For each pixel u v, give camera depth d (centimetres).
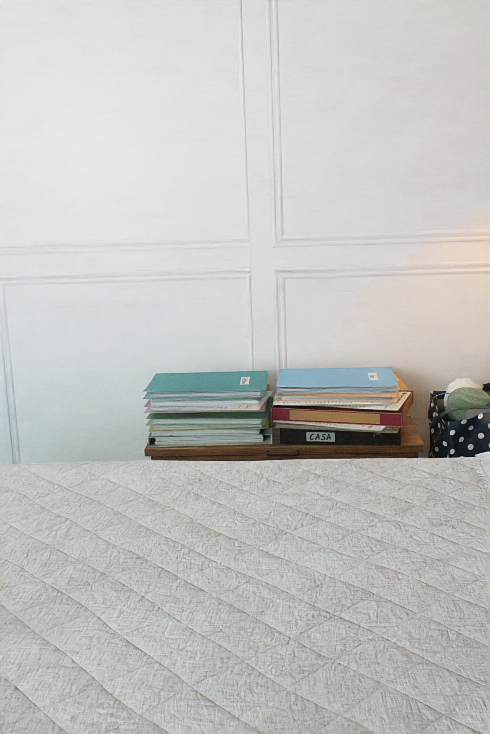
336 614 101.4
